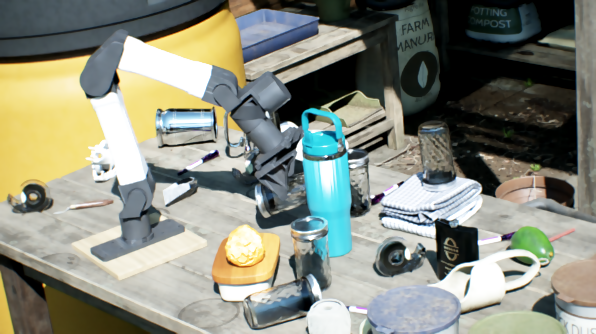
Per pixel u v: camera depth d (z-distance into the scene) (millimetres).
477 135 5117
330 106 5114
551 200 3316
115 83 2476
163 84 3334
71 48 3208
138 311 2378
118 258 2525
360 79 5341
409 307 2003
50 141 3291
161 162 3041
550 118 5208
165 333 2464
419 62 5324
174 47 3356
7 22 3174
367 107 5081
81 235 2684
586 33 3168
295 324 2231
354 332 2184
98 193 2896
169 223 2638
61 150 3301
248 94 2444
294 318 2252
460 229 2248
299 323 2233
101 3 3181
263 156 2483
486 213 2583
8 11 3161
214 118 3163
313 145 2374
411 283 2331
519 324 1916
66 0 3153
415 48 5297
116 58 2391
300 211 2688
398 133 5035
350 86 5590
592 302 1953
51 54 3237
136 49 2404
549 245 2310
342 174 2401
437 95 5475
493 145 4994
